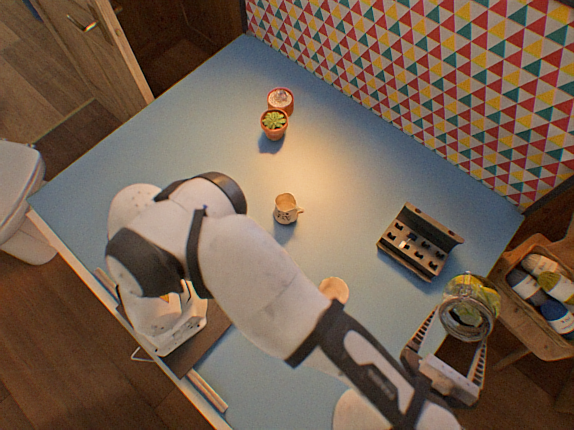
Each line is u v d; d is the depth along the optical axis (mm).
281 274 440
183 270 458
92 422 1620
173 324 745
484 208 1241
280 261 447
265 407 997
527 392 1648
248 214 1242
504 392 1650
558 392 1646
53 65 2545
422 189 1274
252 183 1292
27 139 2279
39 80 2487
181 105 1444
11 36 2679
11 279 1901
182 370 1015
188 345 1043
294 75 1503
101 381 1691
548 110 937
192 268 436
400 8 1026
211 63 1538
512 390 1653
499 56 928
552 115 938
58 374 1706
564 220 1445
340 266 1162
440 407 446
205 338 1050
